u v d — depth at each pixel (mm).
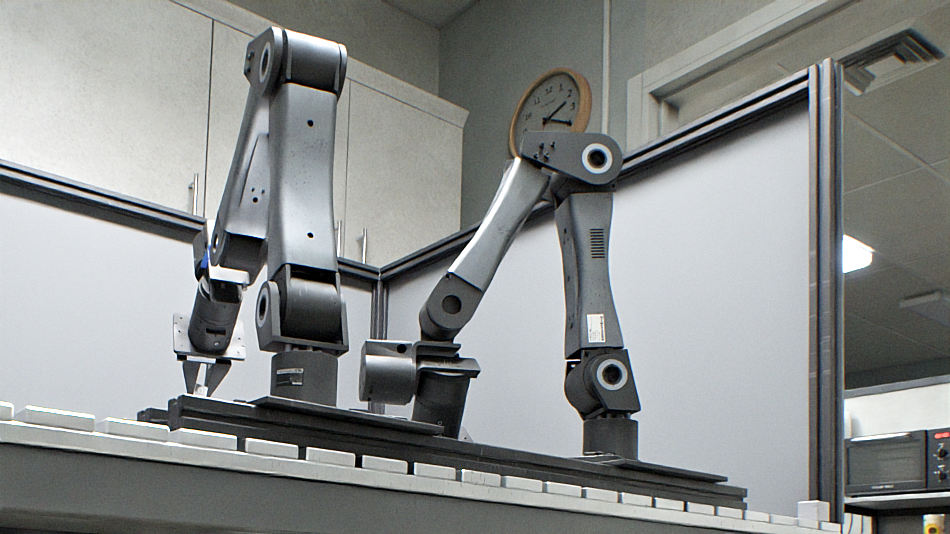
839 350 1204
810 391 1210
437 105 2797
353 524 765
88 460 640
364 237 2582
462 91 3161
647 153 1463
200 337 1215
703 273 1393
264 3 2865
